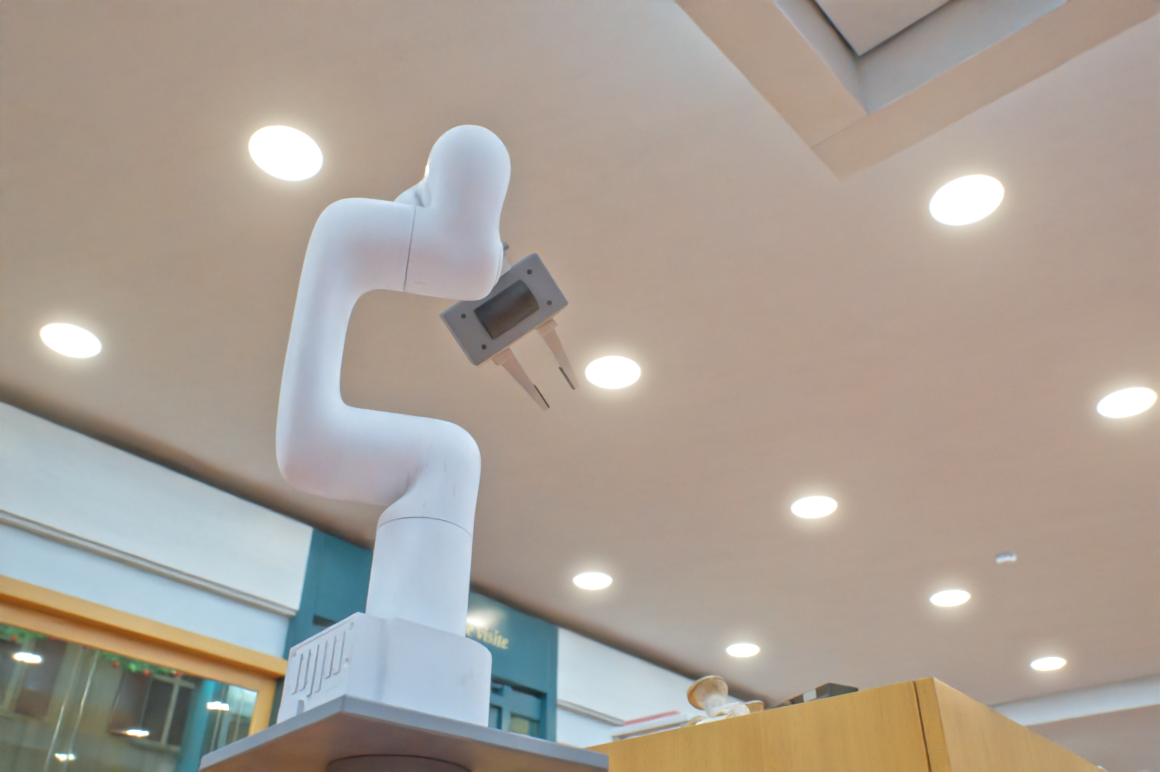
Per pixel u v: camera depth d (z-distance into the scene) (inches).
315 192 127.10
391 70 110.84
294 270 140.12
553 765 27.21
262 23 106.04
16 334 154.41
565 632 247.79
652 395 165.18
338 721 23.88
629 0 102.79
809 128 88.74
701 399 165.89
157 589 182.06
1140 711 283.40
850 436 174.90
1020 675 283.29
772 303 144.12
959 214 127.86
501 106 114.78
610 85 111.95
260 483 194.39
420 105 114.91
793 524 204.72
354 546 207.77
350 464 31.81
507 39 107.09
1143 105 112.76
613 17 104.53
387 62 109.94
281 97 114.35
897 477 187.04
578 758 27.18
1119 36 105.20
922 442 176.11
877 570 223.45
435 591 29.81
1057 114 114.09
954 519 201.28
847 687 43.29
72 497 166.65
